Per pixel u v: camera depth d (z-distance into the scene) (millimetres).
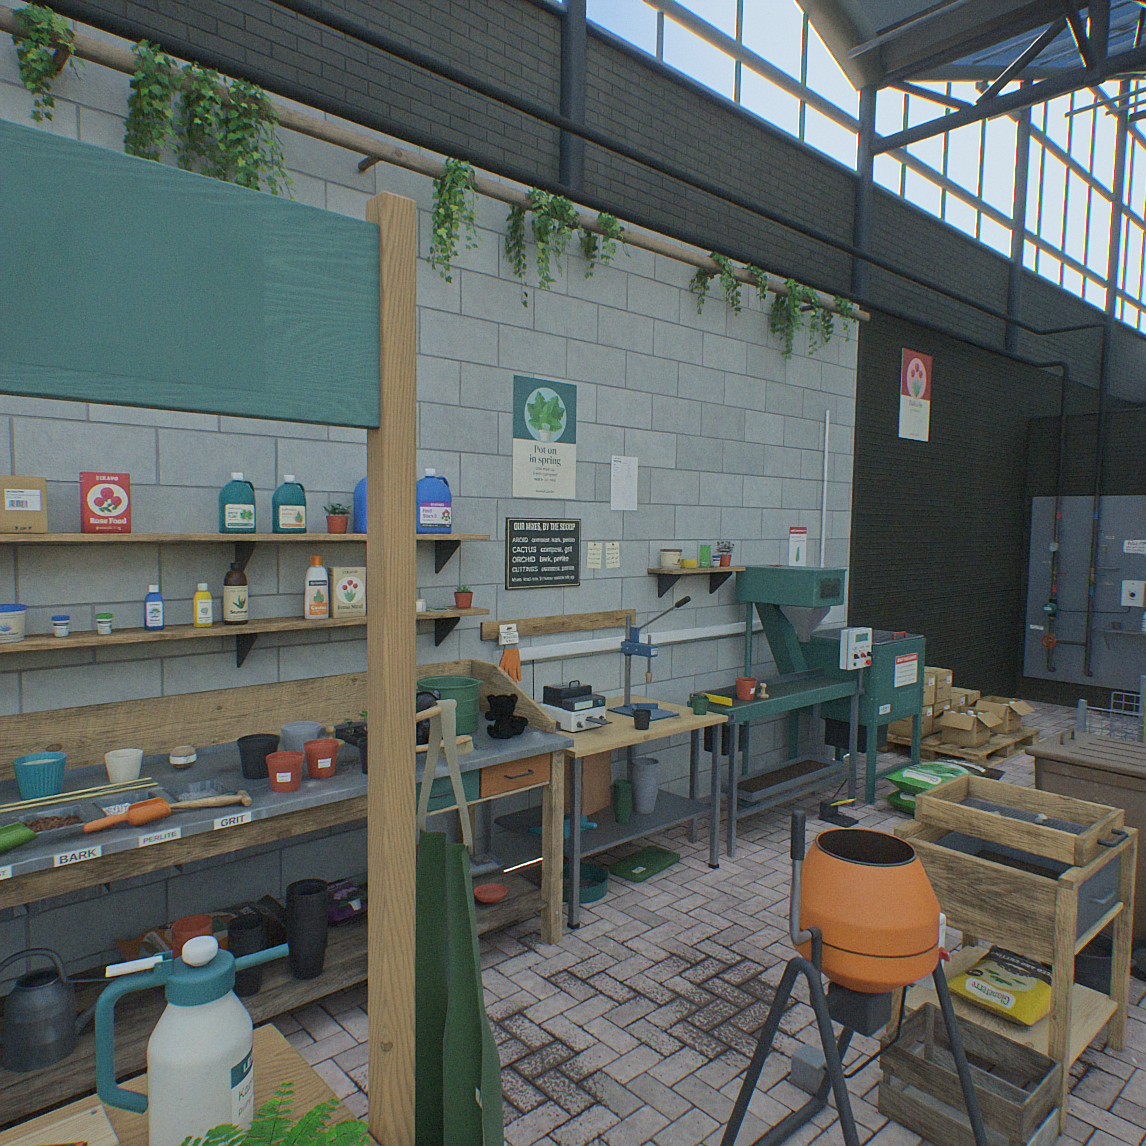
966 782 3094
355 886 3465
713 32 5016
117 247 875
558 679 4413
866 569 6516
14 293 818
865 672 5338
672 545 4960
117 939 3044
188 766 2986
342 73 3515
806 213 5843
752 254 5463
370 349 1075
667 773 5059
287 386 1005
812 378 5845
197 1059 1094
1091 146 9590
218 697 3189
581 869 4179
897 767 5603
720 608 5308
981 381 7711
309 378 1023
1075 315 9509
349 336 1054
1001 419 8069
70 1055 2484
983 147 7678
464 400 3906
